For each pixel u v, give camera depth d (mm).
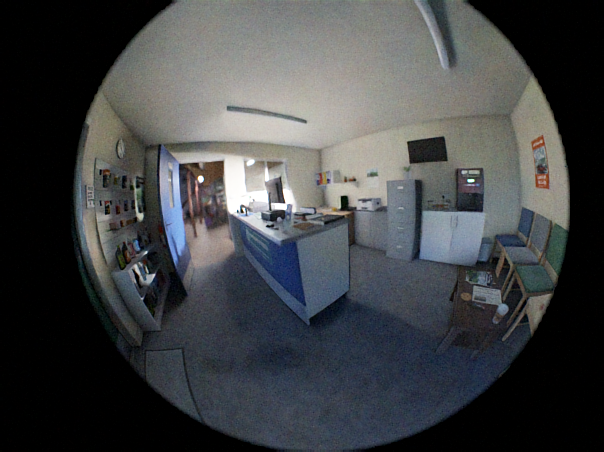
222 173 6100
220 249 3009
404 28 395
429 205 2009
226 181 2475
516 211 867
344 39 623
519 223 733
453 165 1745
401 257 2088
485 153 1248
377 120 2162
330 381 496
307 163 3812
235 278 1866
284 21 421
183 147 1825
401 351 635
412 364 477
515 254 524
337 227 1299
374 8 287
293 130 2489
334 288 1311
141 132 854
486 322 278
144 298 555
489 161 1217
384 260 2200
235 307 1251
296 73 1025
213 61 588
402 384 339
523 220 634
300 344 860
